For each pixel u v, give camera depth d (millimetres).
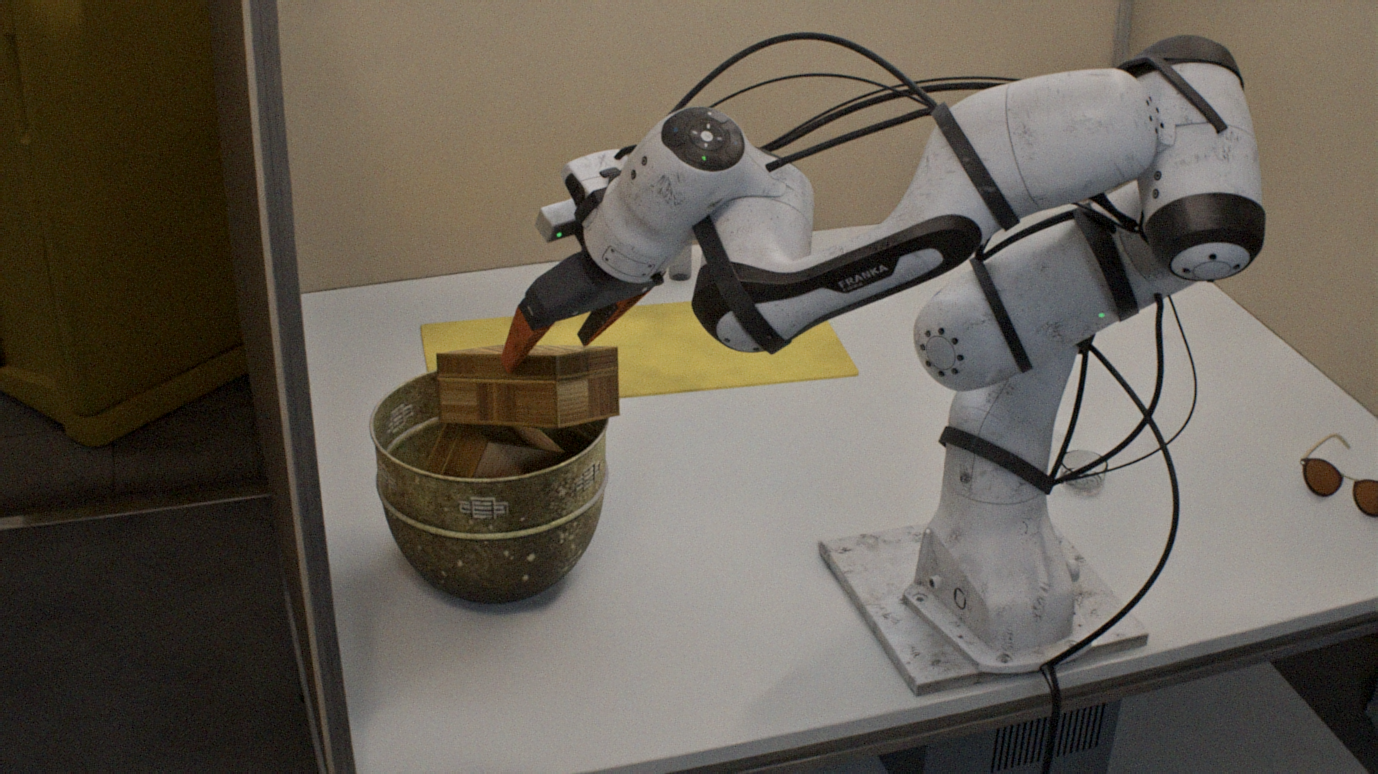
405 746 1680
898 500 2084
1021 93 1411
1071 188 1408
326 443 2188
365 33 2416
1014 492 1777
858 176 2757
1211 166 1392
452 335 2442
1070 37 2753
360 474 2124
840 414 2265
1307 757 2373
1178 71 1430
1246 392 2324
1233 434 2223
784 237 1510
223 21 1700
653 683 1775
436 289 2582
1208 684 2530
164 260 3555
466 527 1772
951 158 1426
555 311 1635
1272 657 1900
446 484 1750
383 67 2447
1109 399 2304
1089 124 1376
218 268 3684
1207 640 1835
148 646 2973
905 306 2544
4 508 3351
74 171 3299
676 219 1517
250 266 1681
